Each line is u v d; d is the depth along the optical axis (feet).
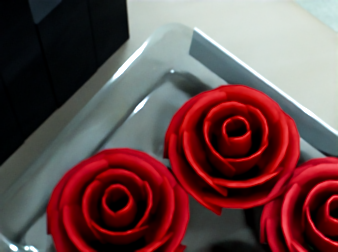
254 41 1.459
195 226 1.325
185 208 1.225
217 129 1.290
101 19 1.299
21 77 1.204
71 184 1.195
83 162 1.241
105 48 1.379
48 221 1.215
